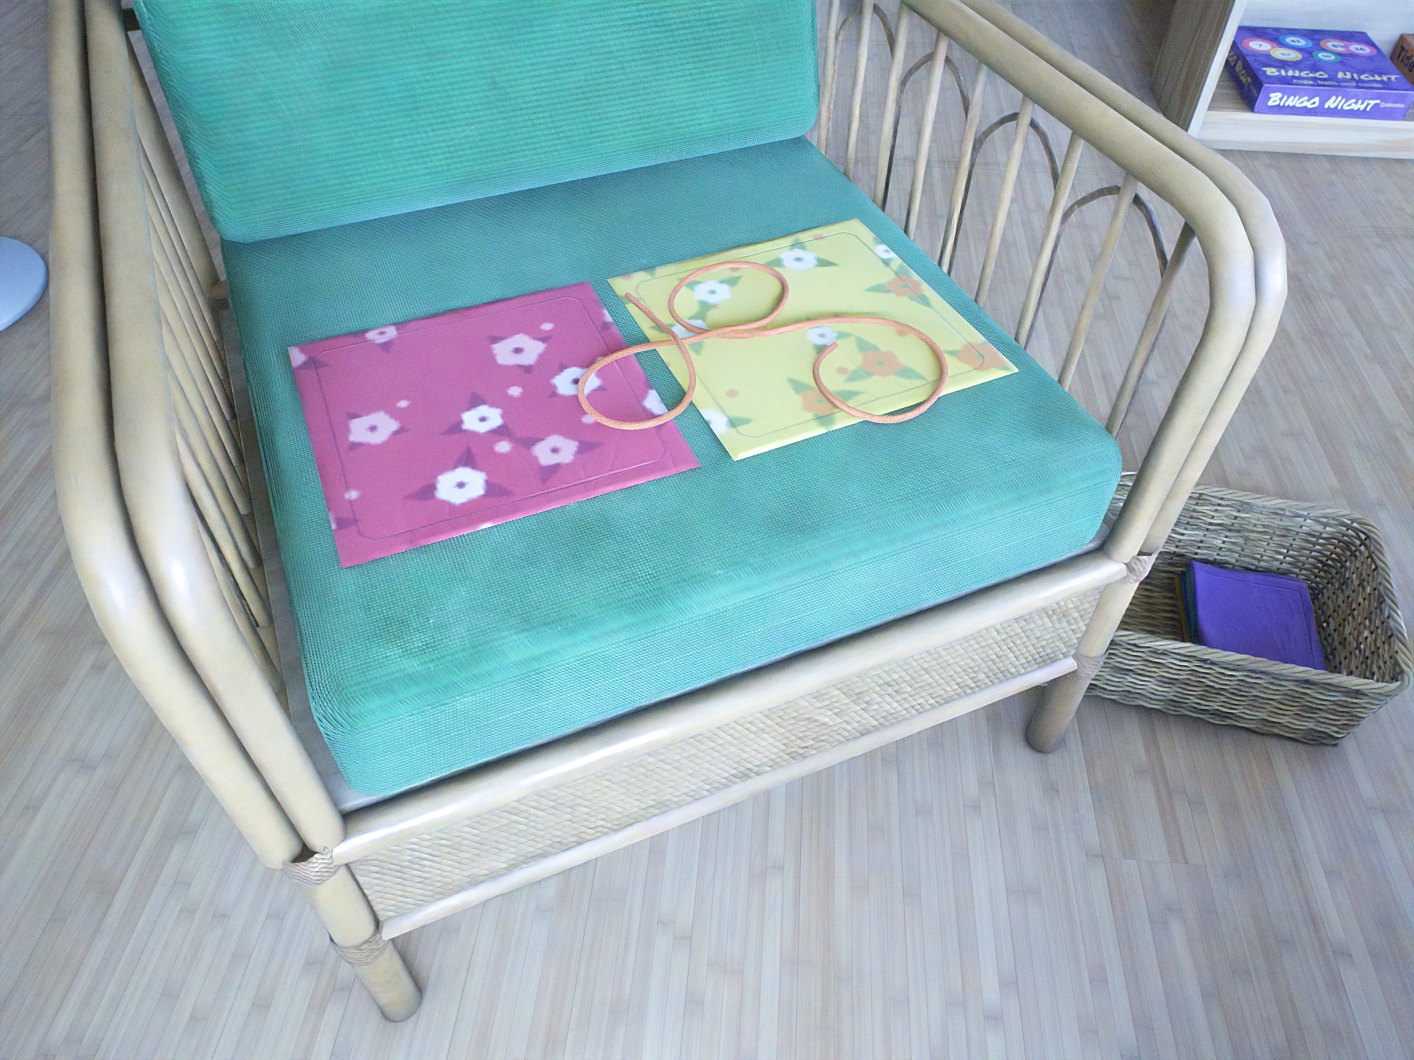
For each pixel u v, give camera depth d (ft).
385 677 1.995
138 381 1.645
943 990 2.931
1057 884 3.152
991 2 2.757
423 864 2.391
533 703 2.162
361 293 2.846
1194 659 3.290
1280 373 4.897
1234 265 2.126
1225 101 6.296
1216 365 2.243
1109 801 3.346
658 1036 2.833
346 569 2.165
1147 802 3.347
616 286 2.882
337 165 2.911
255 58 2.718
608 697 2.261
